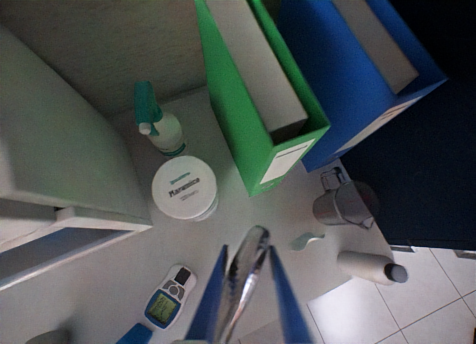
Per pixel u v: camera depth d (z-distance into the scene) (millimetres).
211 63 387
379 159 456
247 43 290
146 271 489
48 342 403
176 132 453
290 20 394
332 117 386
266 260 506
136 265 491
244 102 279
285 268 503
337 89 348
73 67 400
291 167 389
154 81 504
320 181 562
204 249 507
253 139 304
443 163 341
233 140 462
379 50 295
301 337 111
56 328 455
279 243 517
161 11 373
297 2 360
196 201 384
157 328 461
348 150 489
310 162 529
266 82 274
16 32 325
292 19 388
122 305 470
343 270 490
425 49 308
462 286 1364
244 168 459
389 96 269
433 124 333
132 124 569
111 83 462
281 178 462
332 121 390
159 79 504
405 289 1344
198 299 478
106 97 490
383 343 1263
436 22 287
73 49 373
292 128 277
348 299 1315
